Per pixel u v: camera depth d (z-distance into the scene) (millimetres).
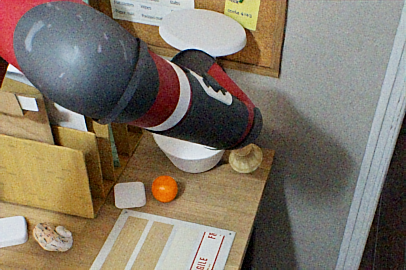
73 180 1326
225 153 1603
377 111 1480
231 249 1367
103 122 667
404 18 1312
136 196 1436
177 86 729
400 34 1337
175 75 730
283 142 1625
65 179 1329
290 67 1466
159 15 1437
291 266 1966
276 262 1969
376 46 1384
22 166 1330
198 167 1490
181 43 1263
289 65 1463
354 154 1603
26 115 1240
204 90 792
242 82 1524
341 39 1390
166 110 723
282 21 1374
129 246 1344
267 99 1543
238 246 1375
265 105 1556
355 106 1502
